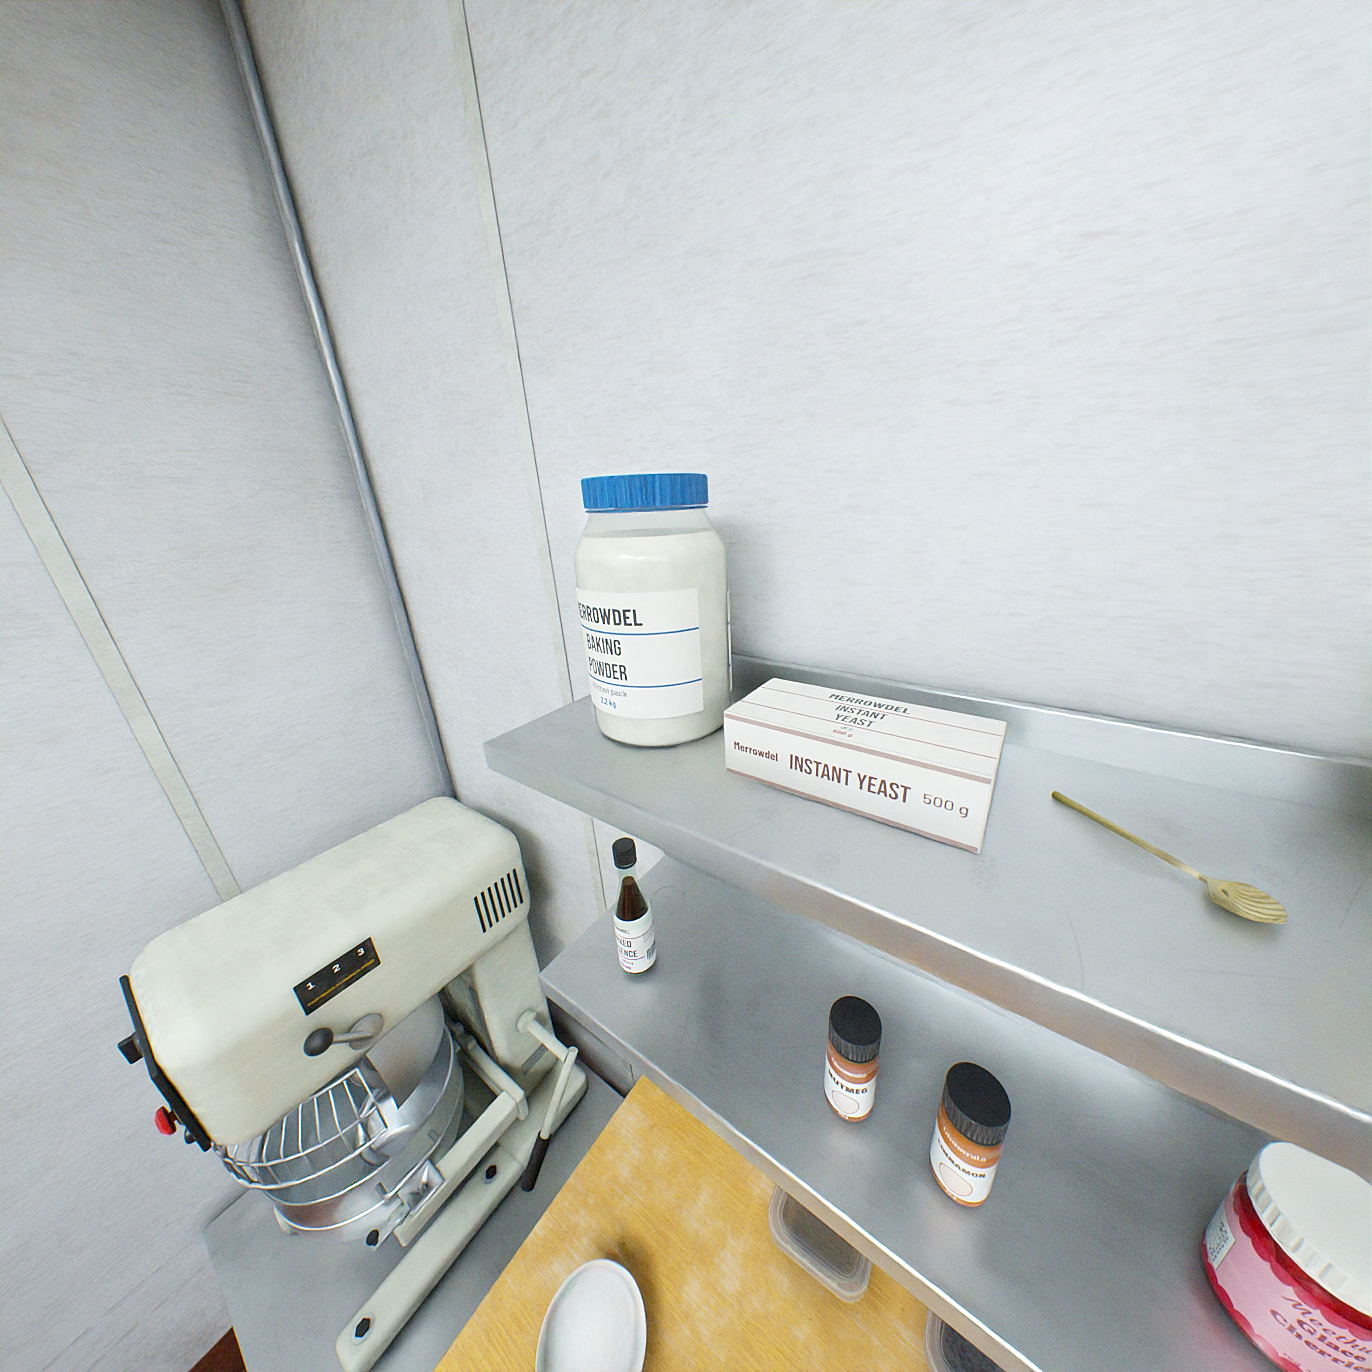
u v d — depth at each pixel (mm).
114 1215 917
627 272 530
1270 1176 320
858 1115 448
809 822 353
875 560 479
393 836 956
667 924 678
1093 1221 390
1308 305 289
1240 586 343
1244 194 290
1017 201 344
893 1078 490
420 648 1121
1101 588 387
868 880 298
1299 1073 193
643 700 444
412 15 582
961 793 308
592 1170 781
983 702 449
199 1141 646
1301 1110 190
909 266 390
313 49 695
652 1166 782
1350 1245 290
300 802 1053
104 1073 875
